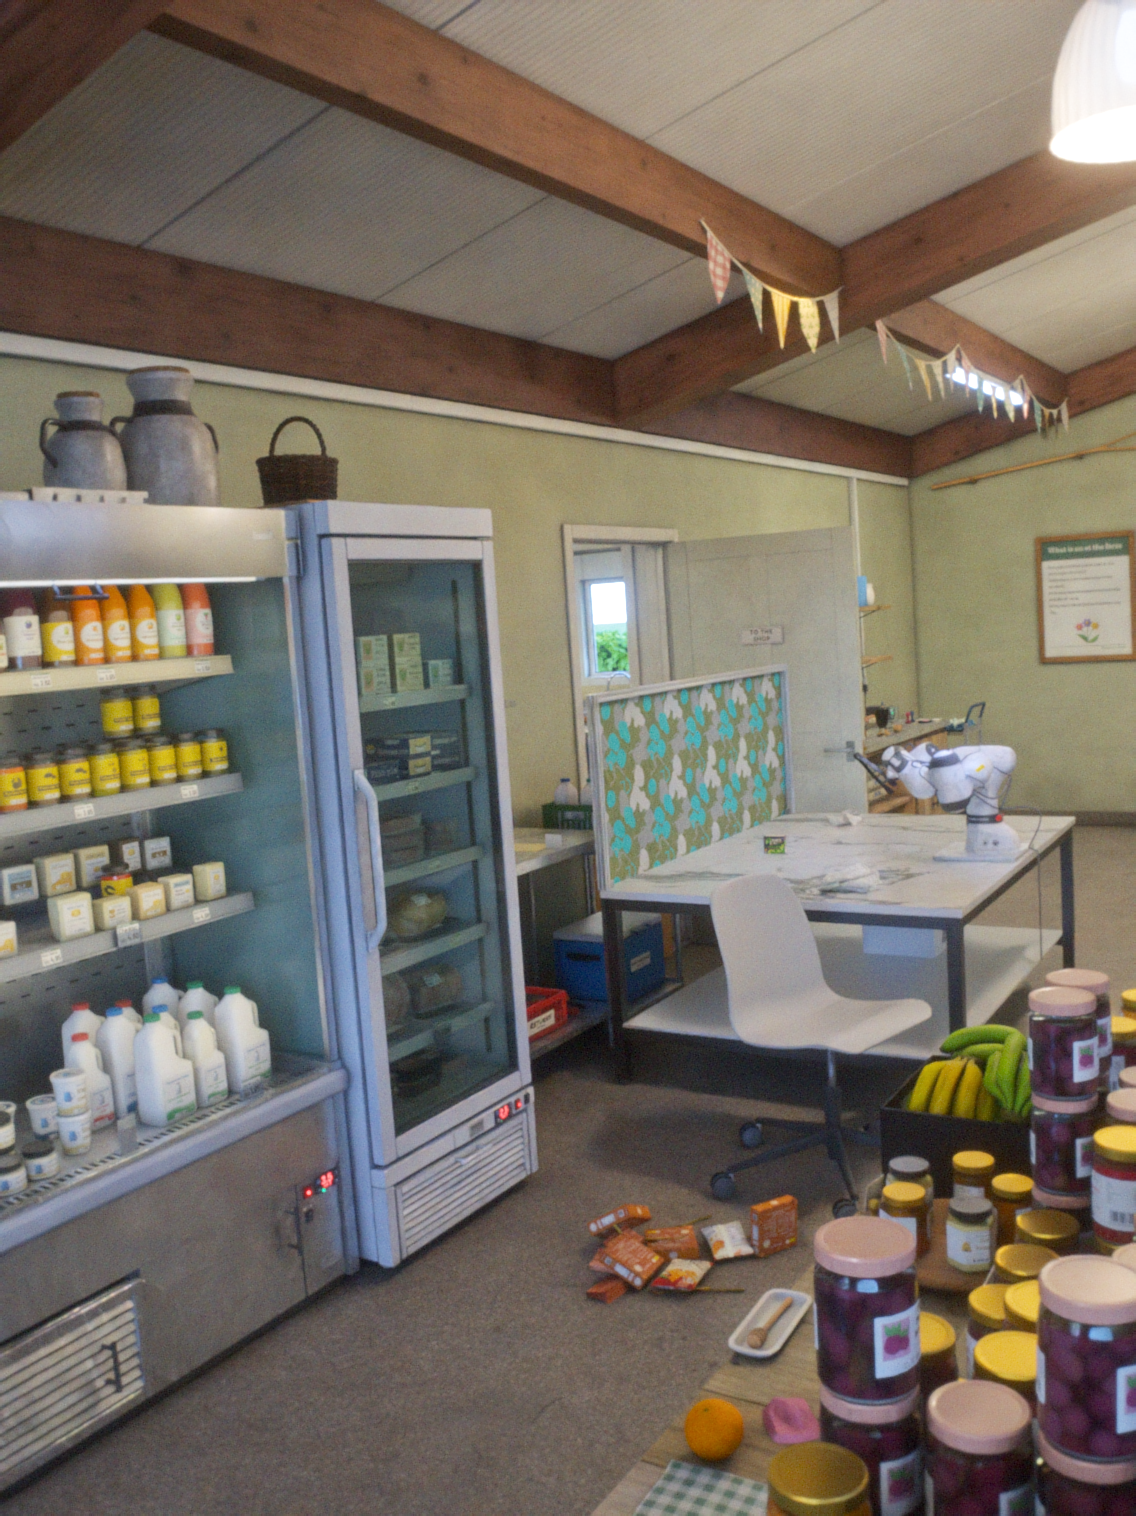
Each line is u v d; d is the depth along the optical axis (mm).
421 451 5119
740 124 4210
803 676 6492
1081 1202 1465
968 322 7170
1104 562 9304
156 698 3437
